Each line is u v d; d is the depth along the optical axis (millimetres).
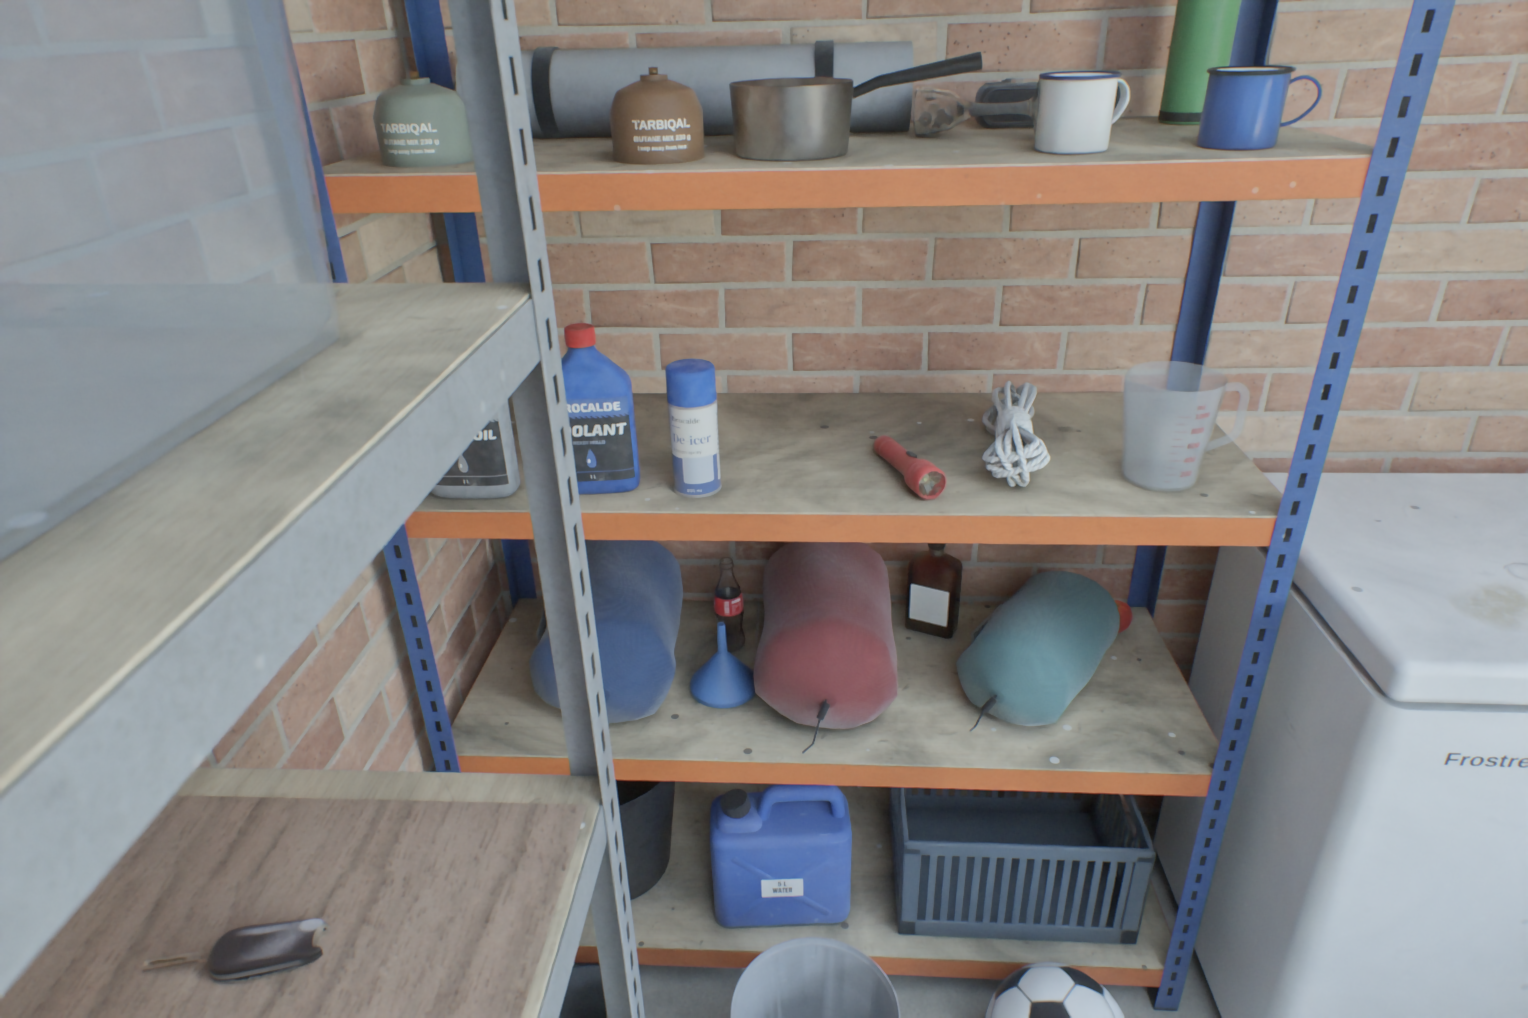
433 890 715
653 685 1466
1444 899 1250
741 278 1553
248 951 660
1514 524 1365
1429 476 1506
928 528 1236
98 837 246
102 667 258
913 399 1588
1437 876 1233
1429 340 1531
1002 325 1563
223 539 320
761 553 1791
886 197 1048
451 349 499
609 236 1535
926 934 1652
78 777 240
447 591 1605
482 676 1644
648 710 1499
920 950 1633
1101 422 1481
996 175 1031
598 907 900
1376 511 1409
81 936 690
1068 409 1531
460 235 1543
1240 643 1504
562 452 655
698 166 1072
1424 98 971
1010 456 1243
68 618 280
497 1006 630
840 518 1237
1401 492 1460
